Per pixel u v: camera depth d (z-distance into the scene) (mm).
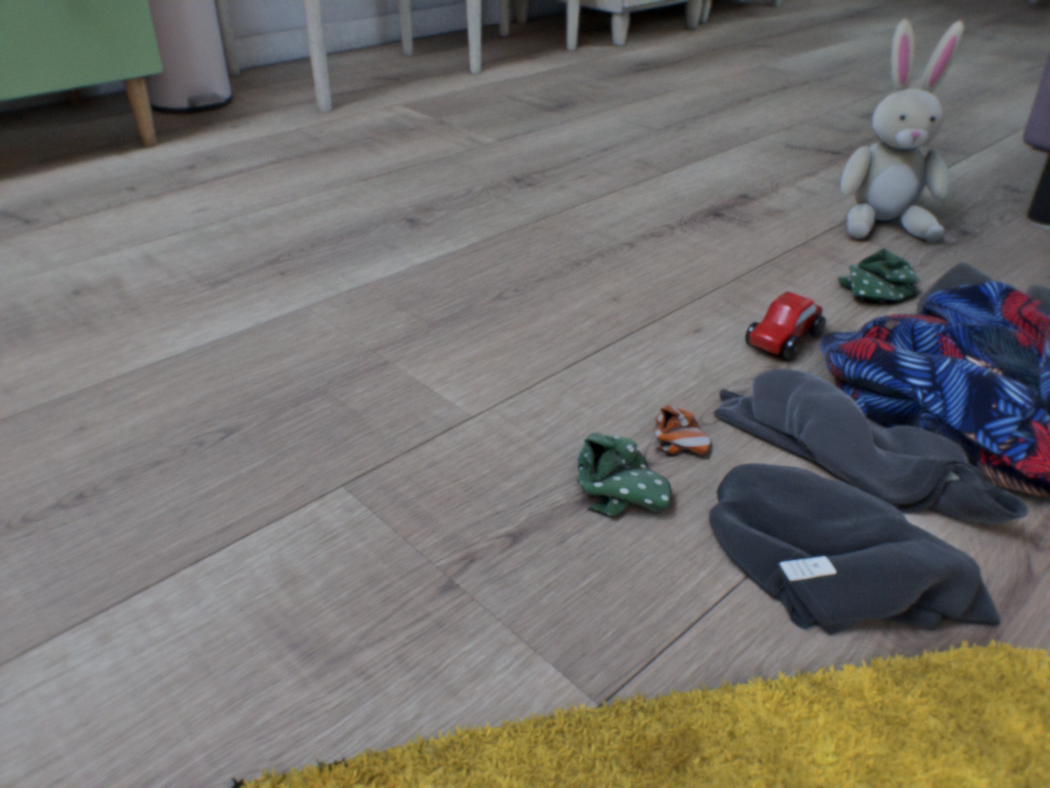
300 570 695
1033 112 1215
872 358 827
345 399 898
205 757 557
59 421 861
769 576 673
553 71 2051
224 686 602
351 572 694
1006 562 710
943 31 2476
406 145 1585
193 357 964
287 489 778
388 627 647
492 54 2190
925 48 2291
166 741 566
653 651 631
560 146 1588
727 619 657
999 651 621
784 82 1985
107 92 1855
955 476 739
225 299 1079
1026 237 1262
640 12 2673
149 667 615
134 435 843
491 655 627
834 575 644
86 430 849
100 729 573
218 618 653
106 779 544
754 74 2044
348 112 1756
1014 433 758
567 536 731
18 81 1340
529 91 1901
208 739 568
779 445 830
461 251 1204
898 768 542
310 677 609
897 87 1194
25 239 1224
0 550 711
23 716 581
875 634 646
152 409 880
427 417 873
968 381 784
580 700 595
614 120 1726
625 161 1523
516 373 943
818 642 639
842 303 1085
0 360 955
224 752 560
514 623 652
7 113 1729
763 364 963
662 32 2430
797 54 2220
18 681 604
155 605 663
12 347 979
